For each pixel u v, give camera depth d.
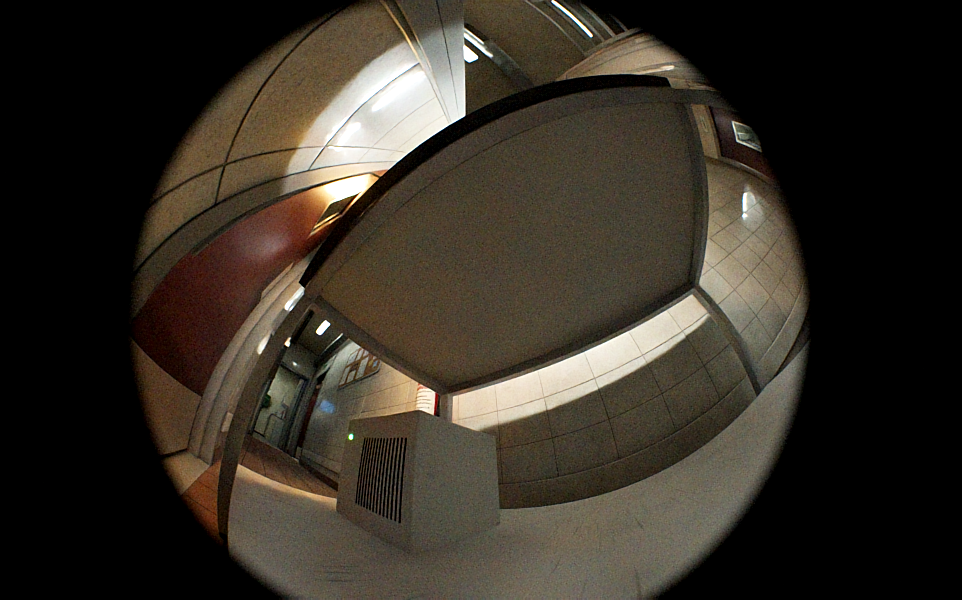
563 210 0.382
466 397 1.096
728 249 0.402
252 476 0.132
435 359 0.784
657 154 0.218
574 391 0.759
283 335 0.382
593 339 0.673
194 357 0.175
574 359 0.852
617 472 0.422
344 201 1.975
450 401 0.915
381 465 0.246
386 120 0.241
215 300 0.248
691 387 0.403
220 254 0.193
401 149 0.494
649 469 0.347
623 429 0.524
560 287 0.540
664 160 0.221
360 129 0.212
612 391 0.647
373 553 0.094
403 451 0.246
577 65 0.099
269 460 0.973
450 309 0.596
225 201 0.072
